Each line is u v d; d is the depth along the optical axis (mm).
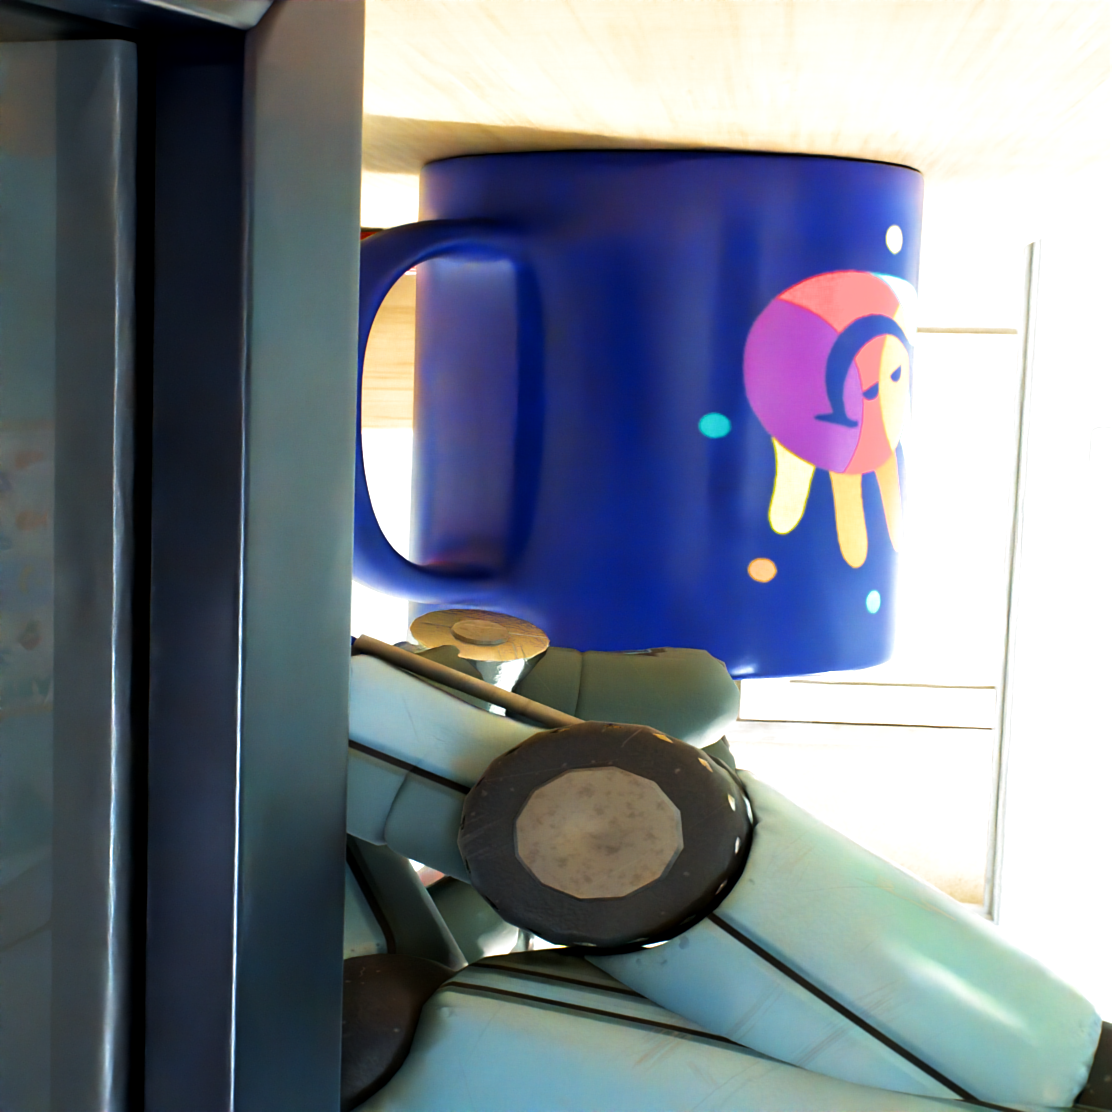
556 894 185
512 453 354
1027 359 3486
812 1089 171
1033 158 346
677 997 179
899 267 362
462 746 194
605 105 284
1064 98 267
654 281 343
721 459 347
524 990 181
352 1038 180
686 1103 171
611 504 348
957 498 5446
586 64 244
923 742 5503
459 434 361
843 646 361
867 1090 172
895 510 371
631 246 342
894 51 229
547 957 186
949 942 180
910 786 5581
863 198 352
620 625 350
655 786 186
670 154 341
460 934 263
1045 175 377
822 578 356
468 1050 176
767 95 269
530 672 255
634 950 188
